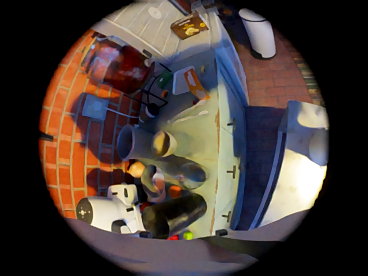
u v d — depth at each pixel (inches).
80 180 16.17
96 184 18.68
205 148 17.33
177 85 22.02
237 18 51.66
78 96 16.26
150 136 21.65
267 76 41.93
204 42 21.34
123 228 8.87
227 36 27.38
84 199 7.85
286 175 16.14
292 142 16.35
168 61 23.86
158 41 20.72
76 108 16.16
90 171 18.07
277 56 38.81
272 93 40.49
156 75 26.65
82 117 17.24
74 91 15.46
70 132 15.37
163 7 18.75
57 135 13.22
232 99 28.53
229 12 46.79
